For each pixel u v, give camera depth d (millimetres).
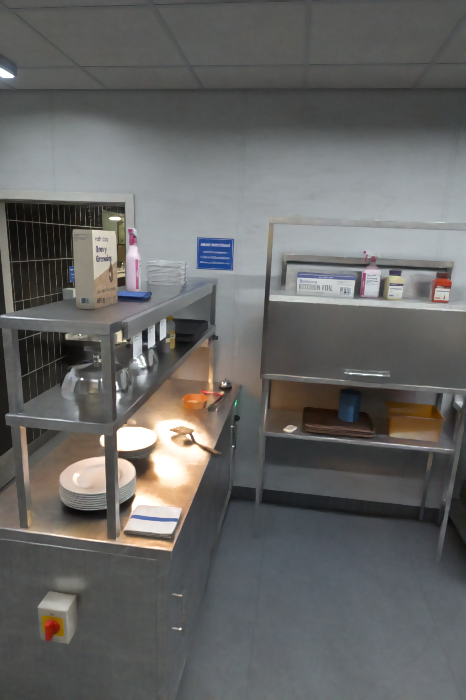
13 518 1483
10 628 1530
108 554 1396
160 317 1594
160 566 1379
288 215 2728
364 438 2634
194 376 3070
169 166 2757
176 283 2249
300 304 2386
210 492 2140
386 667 1988
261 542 2784
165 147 2733
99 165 2815
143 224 2866
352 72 2271
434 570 2603
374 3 1621
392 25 1775
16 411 1335
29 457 3719
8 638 1543
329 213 2693
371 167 2599
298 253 2774
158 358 2018
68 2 1702
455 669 1992
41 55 2219
